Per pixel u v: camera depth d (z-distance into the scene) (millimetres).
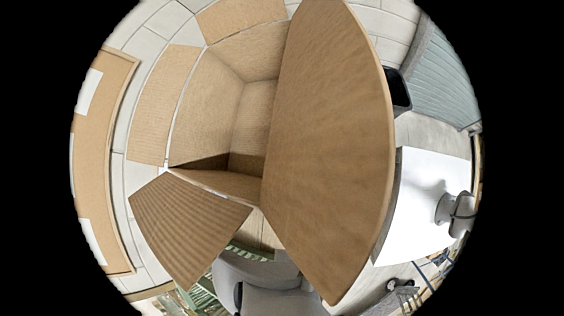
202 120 276
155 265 259
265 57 265
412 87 514
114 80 116
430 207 159
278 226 69
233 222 107
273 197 85
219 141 342
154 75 161
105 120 131
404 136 835
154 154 186
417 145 765
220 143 347
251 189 187
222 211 119
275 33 183
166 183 159
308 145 54
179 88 203
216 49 227
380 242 229
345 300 746
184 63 197
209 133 304
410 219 185
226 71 308
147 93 161
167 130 199
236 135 387
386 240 204
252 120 373
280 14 137
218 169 350
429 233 139
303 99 64
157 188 145
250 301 51
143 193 129
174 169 205
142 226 78
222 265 91
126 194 233
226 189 158
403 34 207
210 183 171
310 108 56
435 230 127
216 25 164
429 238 133
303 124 61
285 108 90
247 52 247
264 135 354
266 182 107
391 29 232
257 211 344
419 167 193
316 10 53
